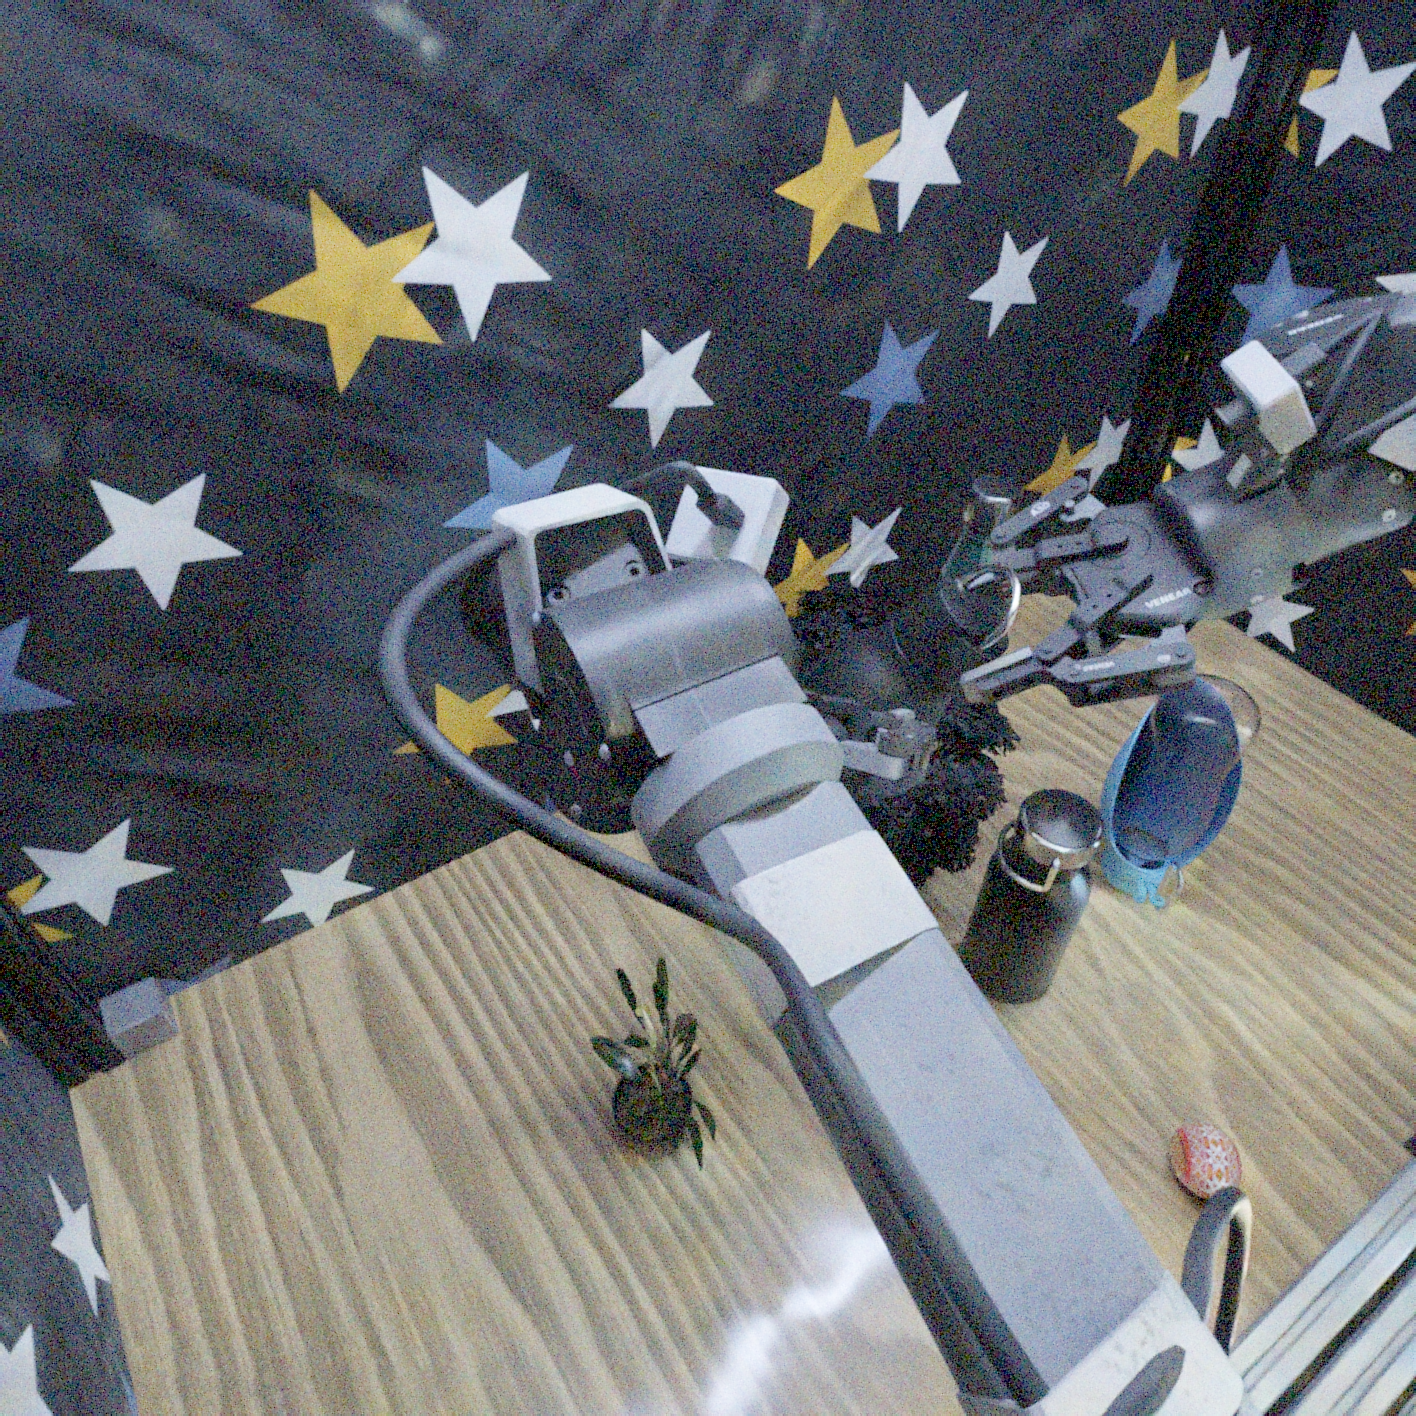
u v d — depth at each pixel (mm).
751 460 793
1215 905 845
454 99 518
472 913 838
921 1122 199
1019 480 1025
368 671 704
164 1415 584
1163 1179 682
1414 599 937
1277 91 831
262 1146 697
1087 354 963
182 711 640
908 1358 606
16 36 411
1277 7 806
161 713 632
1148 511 510
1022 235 816
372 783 769
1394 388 433
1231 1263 322
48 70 422
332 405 578
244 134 476
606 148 579
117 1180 680
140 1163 688
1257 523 460
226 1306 625
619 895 851
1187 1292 194
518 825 205
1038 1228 189
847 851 229
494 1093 726
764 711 238
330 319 549
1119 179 841
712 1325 619
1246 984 791
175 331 509
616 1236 656
